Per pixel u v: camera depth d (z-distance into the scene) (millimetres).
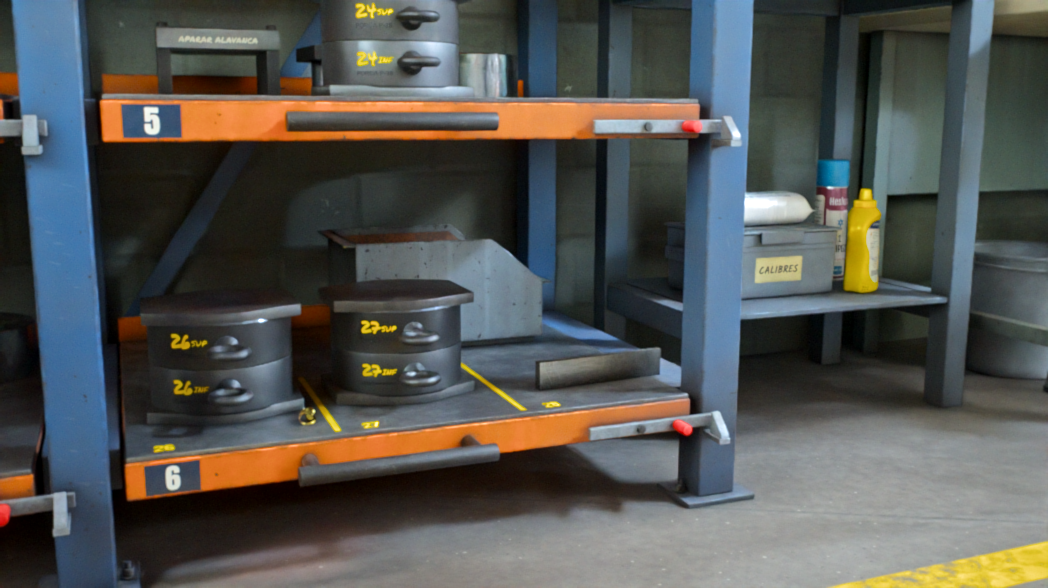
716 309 1389
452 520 1367
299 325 1808
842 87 2115
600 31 1930
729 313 1398
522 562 1241
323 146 1869
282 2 1801
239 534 1319
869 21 2193
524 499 1442
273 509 1402
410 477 1526
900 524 1359
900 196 2392
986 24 1785
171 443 1185
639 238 2148
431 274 1617
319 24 1797
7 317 1526
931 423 1800
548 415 1322
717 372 1407
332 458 1220
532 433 1316
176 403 1253
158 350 1256
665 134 1319
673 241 1919
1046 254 2239
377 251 1578
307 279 1898
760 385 2046
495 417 1295
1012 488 1491
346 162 1890
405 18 1215
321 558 1250
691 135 1333
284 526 1345
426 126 1137
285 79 1731
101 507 1127
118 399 1387
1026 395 1981
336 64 1286
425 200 1959
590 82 2048
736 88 1345
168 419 1253
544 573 1211
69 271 1076
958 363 1890
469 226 2001
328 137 1157
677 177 2159
